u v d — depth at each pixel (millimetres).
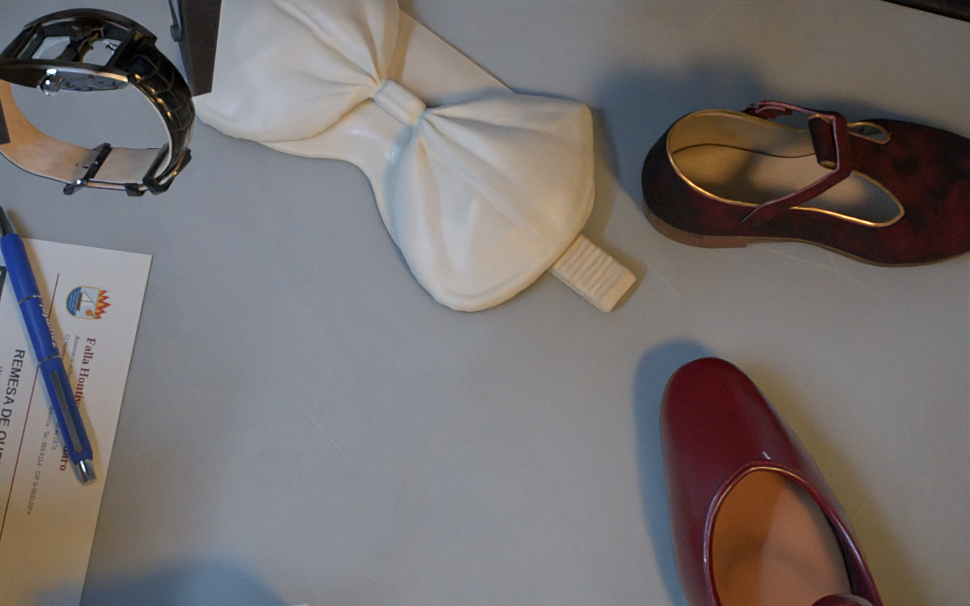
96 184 868
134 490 1089
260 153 1145
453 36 1164
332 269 1124
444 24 1166
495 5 1169
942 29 1161
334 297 1119
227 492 1088
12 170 1143
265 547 1079
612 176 1138
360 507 1085
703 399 1064
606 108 1150
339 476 1090
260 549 1079
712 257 1123
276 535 1081
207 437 1097
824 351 1107
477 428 1096
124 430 1099
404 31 1157
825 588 1060
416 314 1116
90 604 1071
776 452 1046
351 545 1079
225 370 1108
